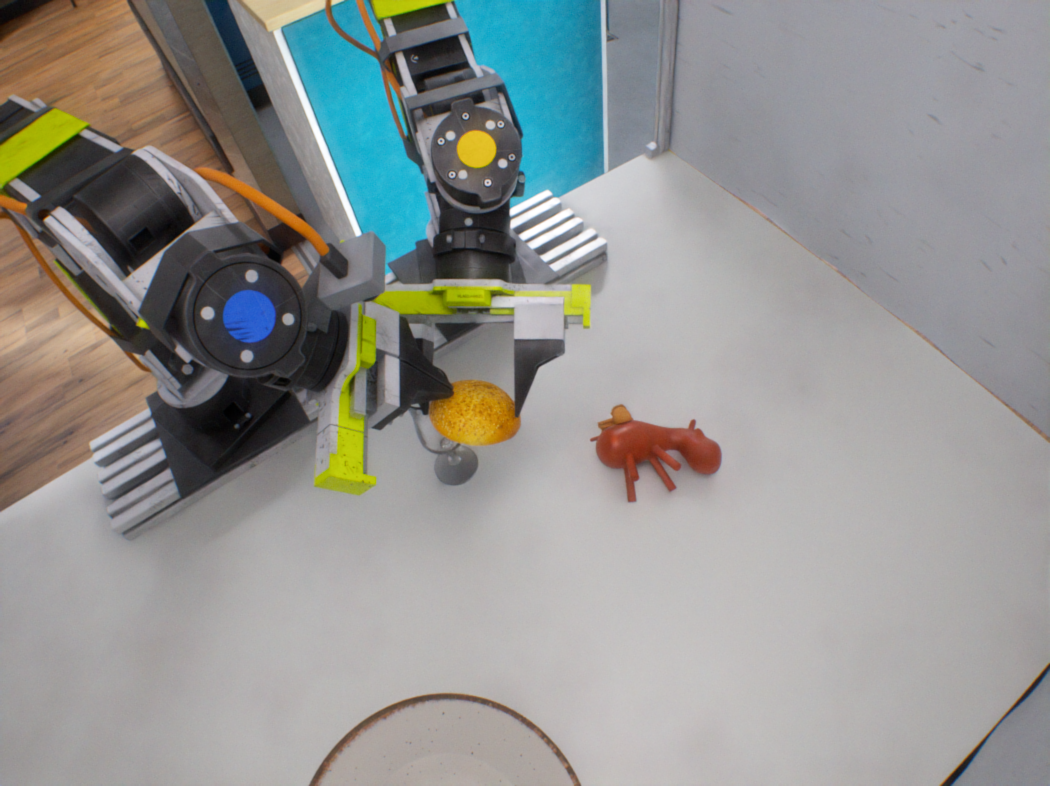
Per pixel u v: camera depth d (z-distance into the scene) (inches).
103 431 70.62
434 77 19.72
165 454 32.32
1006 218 26.16
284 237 82.89
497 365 35.60
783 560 28.01
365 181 61.22
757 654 25.93
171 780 25.12
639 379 34.15
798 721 24.28
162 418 32.89
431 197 30.92
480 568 29.30
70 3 150.16
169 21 58.46
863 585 26.95
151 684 27.51
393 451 33.22
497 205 18.66
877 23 26.43
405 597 28.87
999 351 29.81
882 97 28.39
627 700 25.51
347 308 16.89
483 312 20.90
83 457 68.87
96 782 25.18
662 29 37.33
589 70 67.42
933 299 32.05
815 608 26.68
